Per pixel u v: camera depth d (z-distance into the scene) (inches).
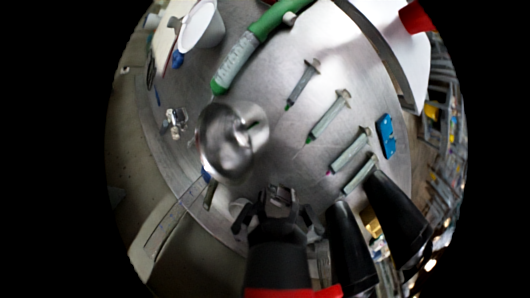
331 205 9.02
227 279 6.27
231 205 9.01
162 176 7.10
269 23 3.98
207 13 2.24
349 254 4.41
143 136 5.36
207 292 3.37
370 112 6.09
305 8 4.03
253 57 5.70
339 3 4.27
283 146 7.63
